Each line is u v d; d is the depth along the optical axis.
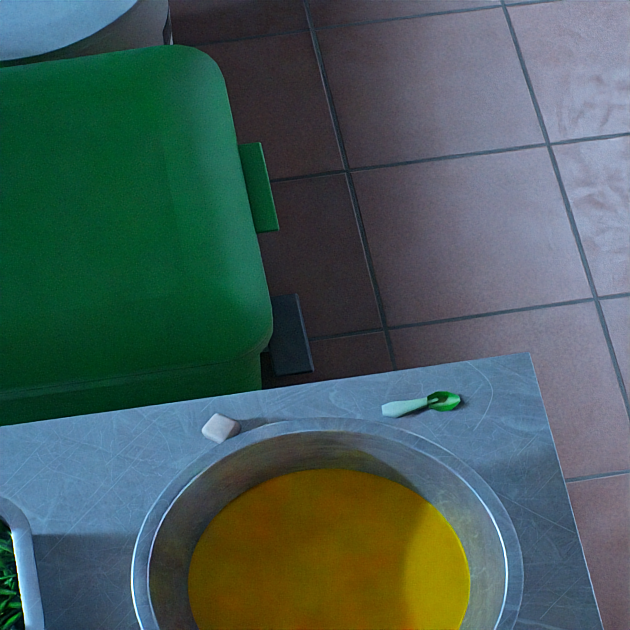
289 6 2.271
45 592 1.133
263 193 1.461
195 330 1.378
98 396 1.525
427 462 1.085
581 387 2.018
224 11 2.269
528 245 2.103
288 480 1.140
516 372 1.198
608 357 2.034
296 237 2.114
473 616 1.077
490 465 1.168
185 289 1.382
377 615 1.098
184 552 1.104
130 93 1.466
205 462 1.076
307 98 2.205
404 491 1.135
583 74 2.214
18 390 1.389
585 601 1.123
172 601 1.073
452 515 1.113
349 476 1.141
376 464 1.124
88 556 1.144
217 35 2.252
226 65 2.230
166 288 1.382
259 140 2.178
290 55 2.235
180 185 1.426
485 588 1.073
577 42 2.237
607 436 1.990
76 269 1.391
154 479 1.168
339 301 2.074
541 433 1.177
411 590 1.105
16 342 1.369
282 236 2.115
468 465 1.168
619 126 2.177
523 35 2.243
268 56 2.235
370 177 2.150
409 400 1.187
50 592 1.133
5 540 1.086
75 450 1.178
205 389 1.570
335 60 2.230
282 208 2.133
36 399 1.495
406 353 2.042
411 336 2.052
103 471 1.171
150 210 1.414
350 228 2.118
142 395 1.553
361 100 2.202
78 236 1.405
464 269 2.090
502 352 2.040
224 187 1.442
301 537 1.122
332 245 2.108
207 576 1.112
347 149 2.169
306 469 1.141
